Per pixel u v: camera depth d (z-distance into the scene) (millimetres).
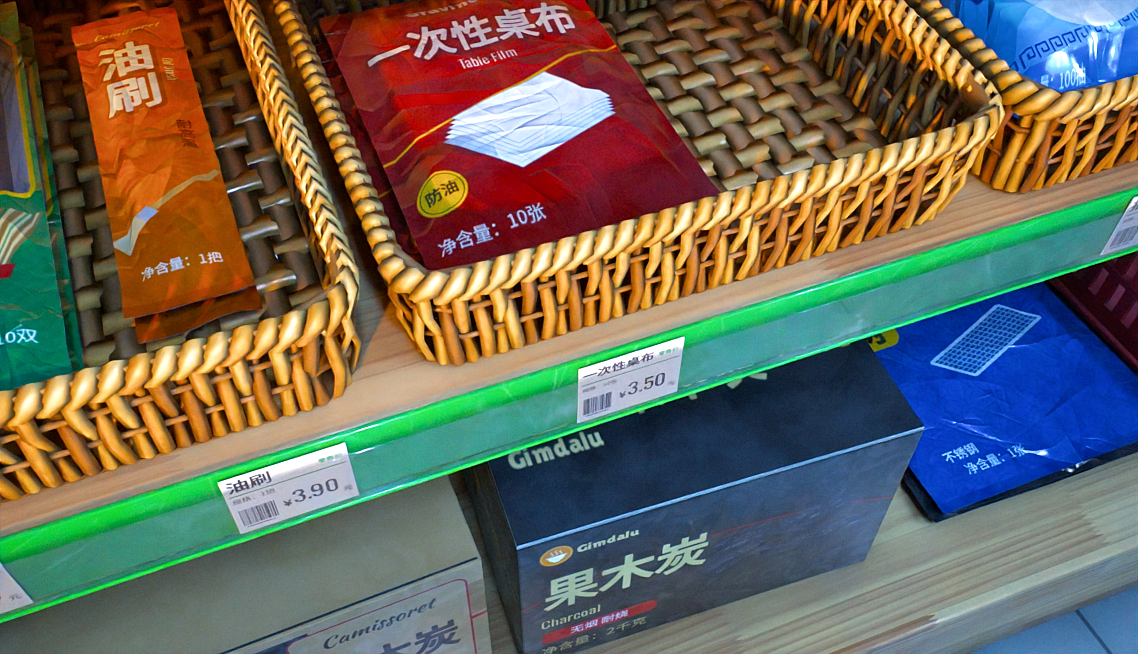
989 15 610
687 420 758
